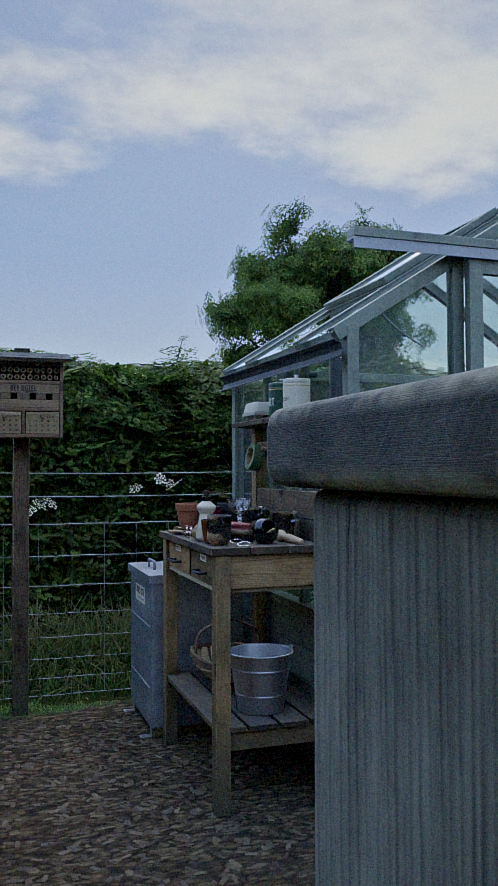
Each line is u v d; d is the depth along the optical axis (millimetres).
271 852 2347
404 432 152
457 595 153
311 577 2720
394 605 176
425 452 145
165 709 3272
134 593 3707
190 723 3391
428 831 161
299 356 3040
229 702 2604
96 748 3221
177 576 3299
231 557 2635
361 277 30217
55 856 2324
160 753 3169
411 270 3204
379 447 161
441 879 157
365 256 29530
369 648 186
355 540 194
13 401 3566
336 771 203
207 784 2856
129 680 3987
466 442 133
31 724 3530
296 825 2524
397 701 174
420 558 165
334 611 205
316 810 214
